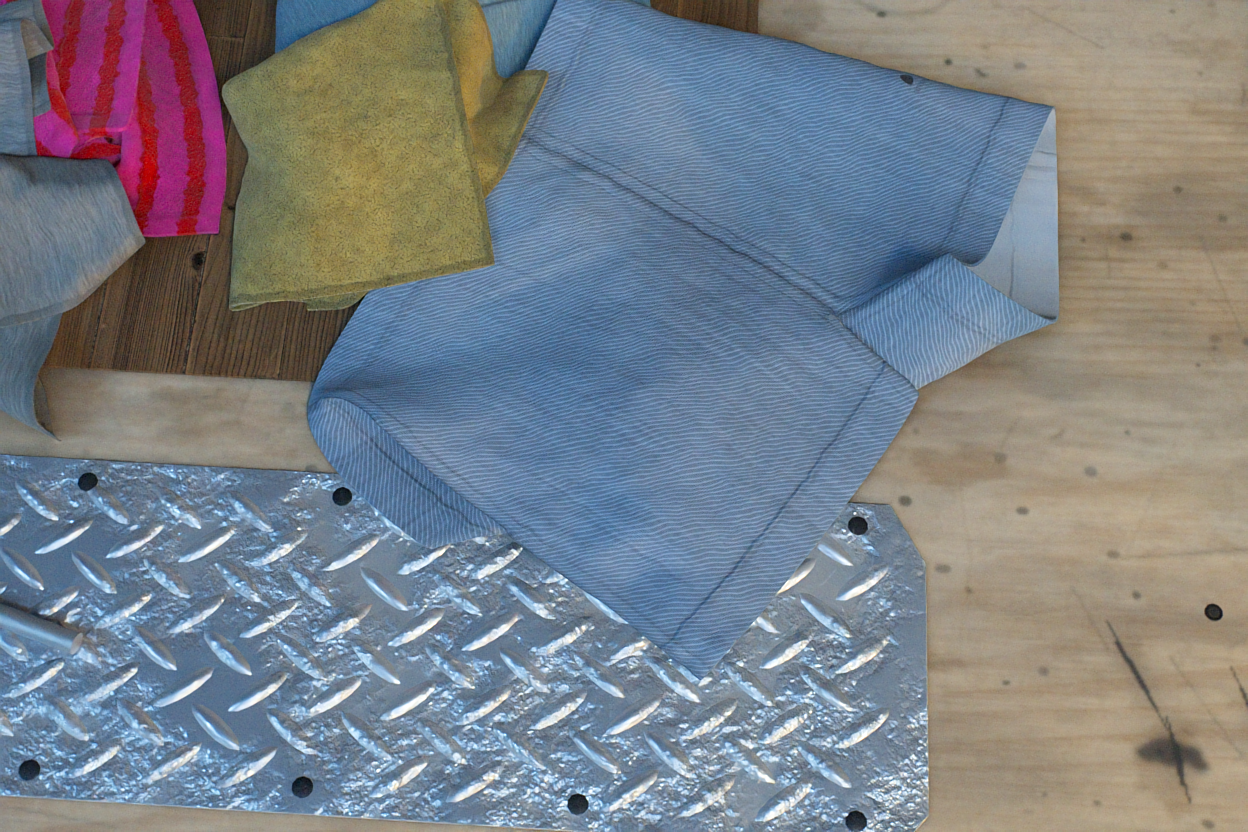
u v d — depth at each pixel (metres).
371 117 0.773
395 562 0.728
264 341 0.770
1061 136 0.815
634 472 0.724
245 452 0.750
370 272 0.763
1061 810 0.685
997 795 0.688
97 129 0.791
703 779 0.689
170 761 0.693
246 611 0.719
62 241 0.772
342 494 0.739
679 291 0.757
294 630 0.716
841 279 0.777
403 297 0.763
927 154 0.802
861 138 0.804
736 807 0.685
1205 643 0.713
